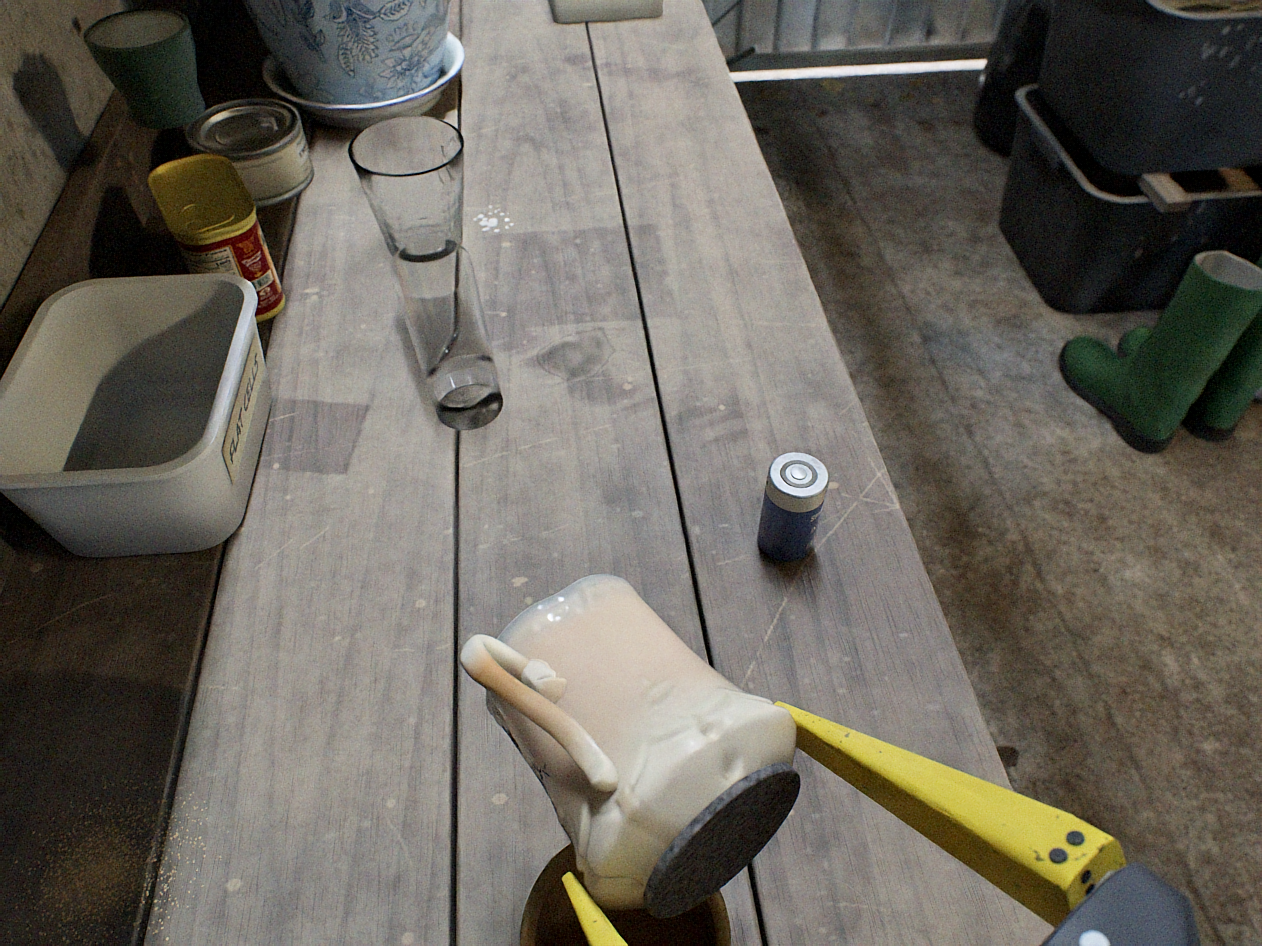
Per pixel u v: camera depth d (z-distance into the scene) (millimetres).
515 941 407
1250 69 1537
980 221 2156
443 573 534
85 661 496
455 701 493
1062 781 1279
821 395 632
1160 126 1609
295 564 538
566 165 821
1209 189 2007
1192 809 1254
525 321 681
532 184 801
